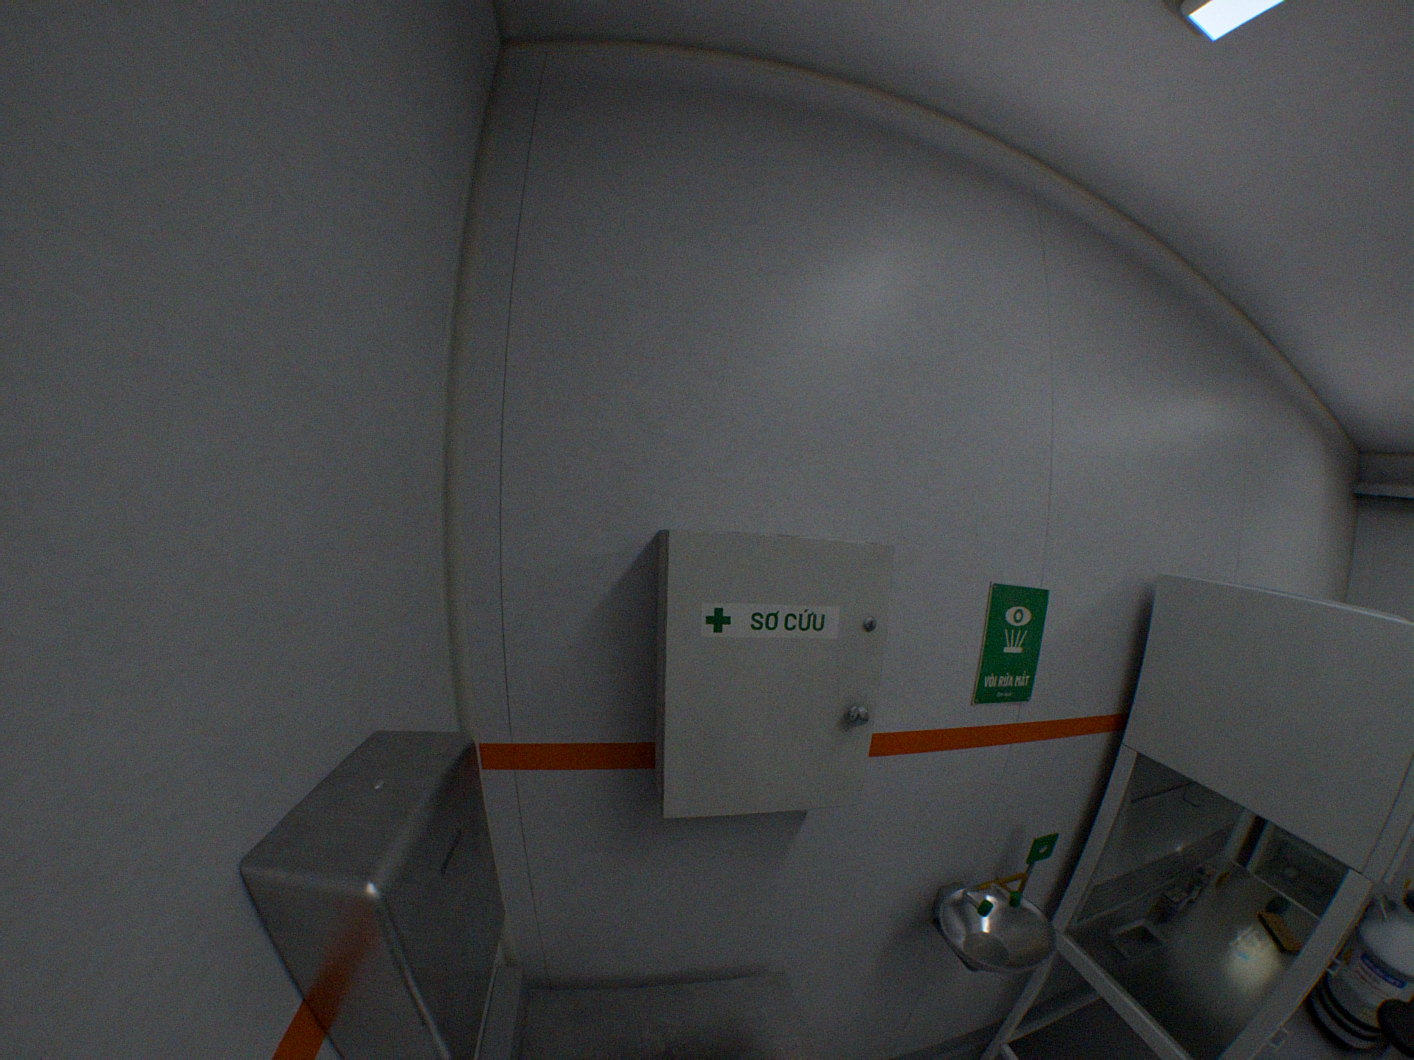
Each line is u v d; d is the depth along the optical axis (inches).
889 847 42.35
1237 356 32.92
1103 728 43.41
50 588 4.67
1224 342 32.19
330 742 16.33
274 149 6.80
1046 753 42.68
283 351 10.91
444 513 29.02
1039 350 30.86
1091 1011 59.72
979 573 35.83
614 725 35.09
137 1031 5.19
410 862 12.99
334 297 12.78
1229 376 33.60
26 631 4.18
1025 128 21.55
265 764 12.14
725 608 27.68
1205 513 38.24
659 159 23.52
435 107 14.26
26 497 3.82
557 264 25.36
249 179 6.55
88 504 5.34
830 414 30.84
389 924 11.18
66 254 2.87
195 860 8.52
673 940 41.88
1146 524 37.21
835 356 29.63
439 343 24.07
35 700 4.40
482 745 34.06
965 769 41.20
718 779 30.72
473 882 19.12
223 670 10.32
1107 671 41.29
